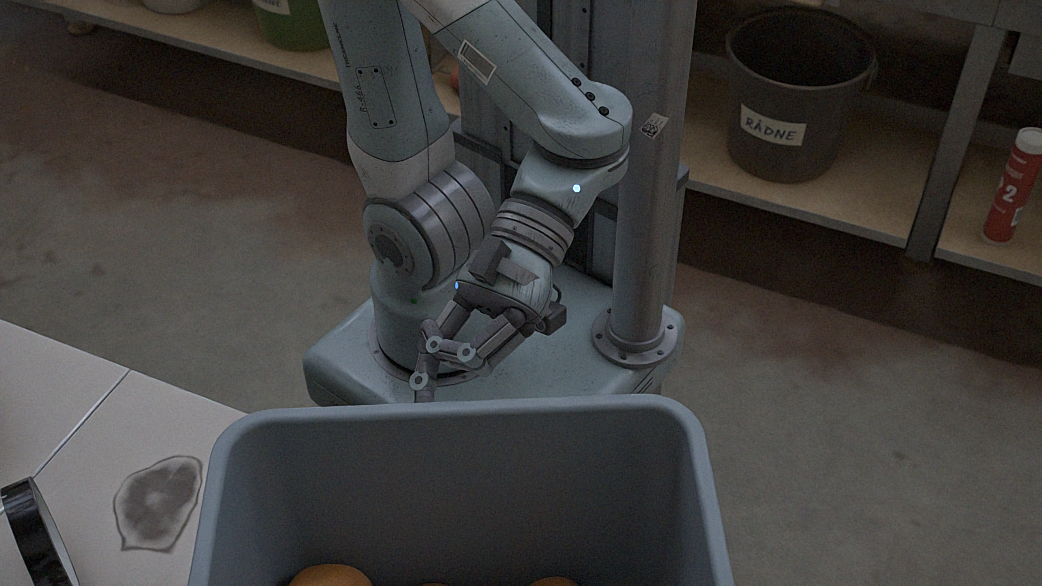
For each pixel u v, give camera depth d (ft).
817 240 8.286
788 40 7.522
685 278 8.028
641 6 3.024
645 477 2.525
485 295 2.784
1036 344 7.583
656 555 2.654
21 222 8.474
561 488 2.540
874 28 10.164
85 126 9.264
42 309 7.862
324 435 2.399
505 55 2.855
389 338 3.828
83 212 8.546
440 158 3.523
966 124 7.133
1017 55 6.760
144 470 3.334
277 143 9.097
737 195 7.377
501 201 4.313
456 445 2.437
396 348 3.831
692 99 8.043
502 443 2.439
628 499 2.574
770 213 8.490
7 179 8.814
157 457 3.366
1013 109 9.340
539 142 2.877
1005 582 6.372
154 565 3.117
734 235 8.328
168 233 8.382
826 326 7.707
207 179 8.799
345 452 2.435
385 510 2.560
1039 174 7.461
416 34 3.249
